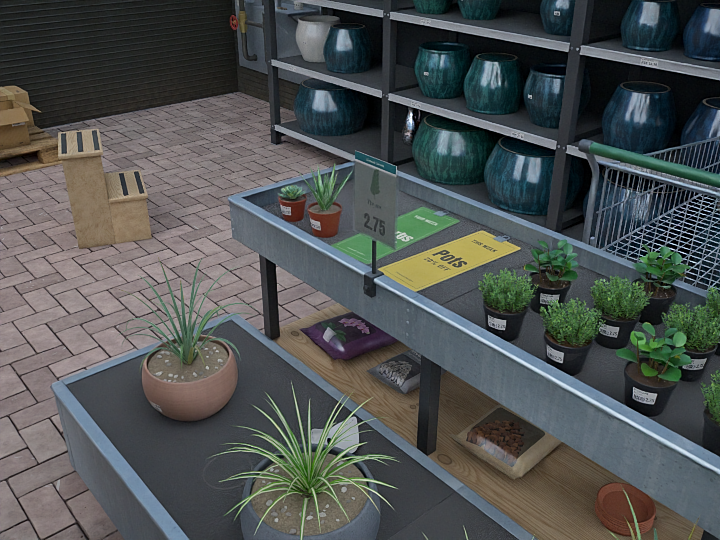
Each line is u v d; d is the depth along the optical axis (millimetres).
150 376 1947
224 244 3742
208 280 3401
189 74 6126
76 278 3416
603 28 3457
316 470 1543
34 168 4705
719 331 1551
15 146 4665
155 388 1937
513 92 3665
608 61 3615
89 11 5419
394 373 2296
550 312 1579
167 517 1712
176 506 1748
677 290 1848
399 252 2125
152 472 1849
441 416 2191
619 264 1957
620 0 3473
